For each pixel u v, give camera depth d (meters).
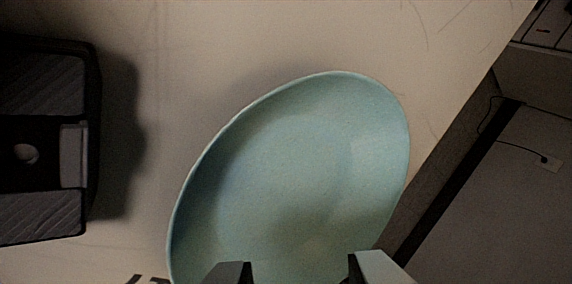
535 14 1.592
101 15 0.093
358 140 0.164
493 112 2.274
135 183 0.119
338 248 0.182
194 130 0.123
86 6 0.090
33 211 0.092
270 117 0.131
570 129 1.993
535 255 1.865
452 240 2.158
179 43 0.108
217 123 0.127
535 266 1.846
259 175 0.143
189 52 0.110
